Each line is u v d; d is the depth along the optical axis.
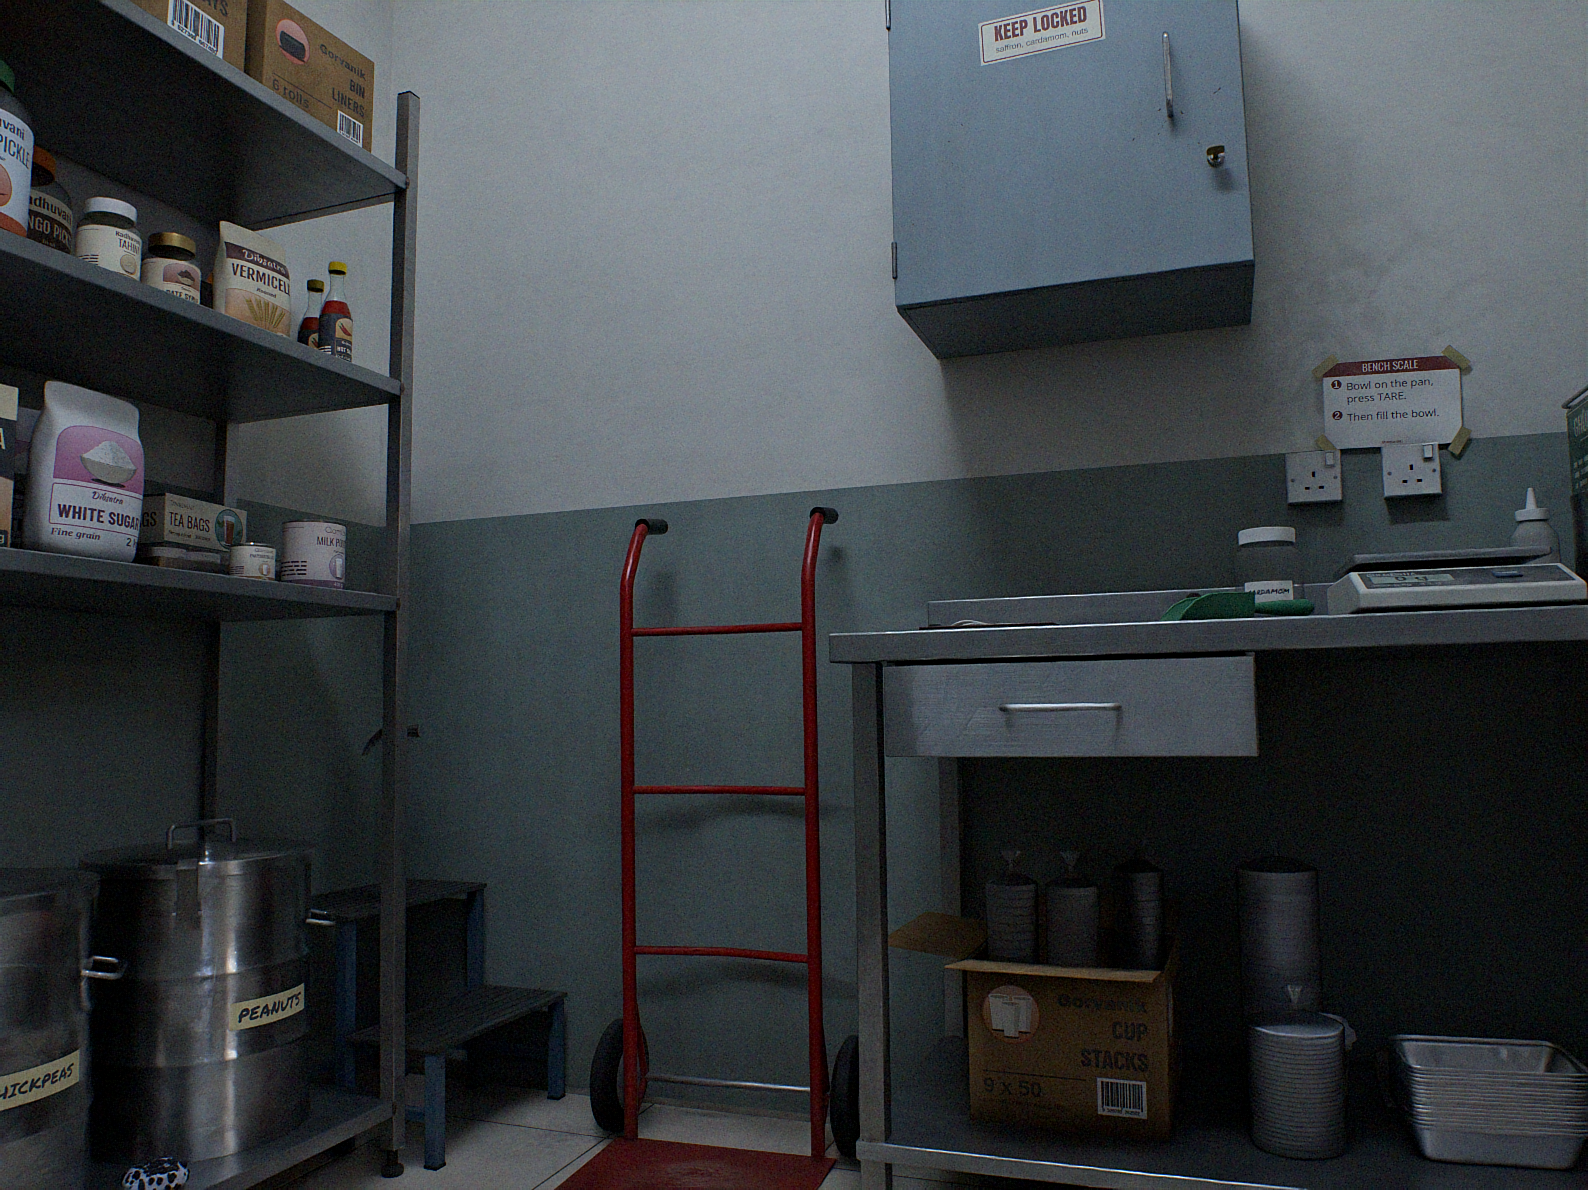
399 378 1.998
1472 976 1.785
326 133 1.840
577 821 2.353
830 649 1.556
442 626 2.504
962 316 1.916
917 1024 2.082
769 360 2.285
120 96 1.682
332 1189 1.834
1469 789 1.808
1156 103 1.749
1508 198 1.852
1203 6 1.735
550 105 2.515
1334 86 1.958
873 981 1.526
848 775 2.163
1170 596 1.960
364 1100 1.887
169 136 1.807
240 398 1.980
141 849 1.759
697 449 2.324
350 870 2.450
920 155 1.875
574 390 2.435
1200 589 1.944
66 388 1.488
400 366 1.999
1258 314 1.974
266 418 2.120
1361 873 1.852
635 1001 2.045
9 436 1.379
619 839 2.317
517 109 2.545
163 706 2.025
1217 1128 1.525
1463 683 1.823
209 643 2.103
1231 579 1.957
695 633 2.075
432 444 2.551
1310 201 1.958
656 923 2.275
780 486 2.256
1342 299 1.929
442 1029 2.033
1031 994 1.563
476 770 2.446
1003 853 2.053
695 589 2.302
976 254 1.829
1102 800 2.002
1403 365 1.882
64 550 1.448
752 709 2.240
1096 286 1.783
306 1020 1.810
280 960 1.736
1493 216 1.857
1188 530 1.987
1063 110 1.798
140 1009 1.624
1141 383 2.034
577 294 2.451
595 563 2.385
